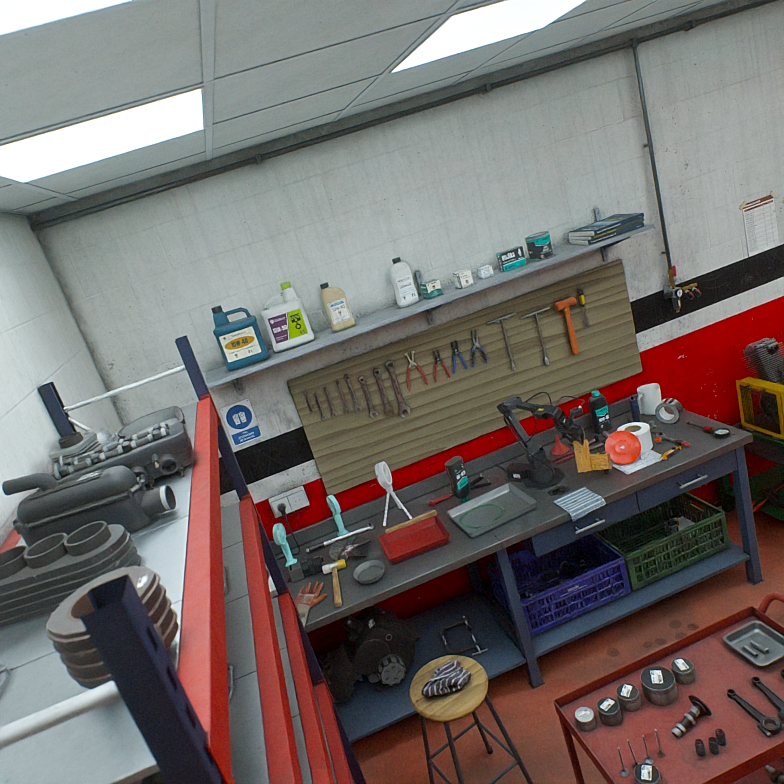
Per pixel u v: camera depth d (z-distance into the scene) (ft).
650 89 10.791
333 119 9.476
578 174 10.825
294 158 9.684
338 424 10.749
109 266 9.407
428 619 11.707
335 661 10.438
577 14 7.183
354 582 9.528
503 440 11.628
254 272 9.919
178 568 3.578
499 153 10.420
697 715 6.139
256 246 9.839
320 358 10.475
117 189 9.204
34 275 8.229
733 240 11.836
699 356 12.232
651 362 12.006
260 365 9.335
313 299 10.231
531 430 11.720
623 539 12.055
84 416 8.118
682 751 5.932
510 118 10.334
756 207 11.789
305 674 6.495
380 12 4.392
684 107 11.011
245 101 5.971
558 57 10.297
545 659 10.765
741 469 10.268
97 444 6.086
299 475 10.843
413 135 10.028
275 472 10.729
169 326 9.798
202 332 9.935
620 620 11.073
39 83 3.560
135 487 4.212
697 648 6.959
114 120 4.917
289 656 6.836
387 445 11.048
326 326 10.379
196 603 3.175
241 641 4.997
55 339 8.106
